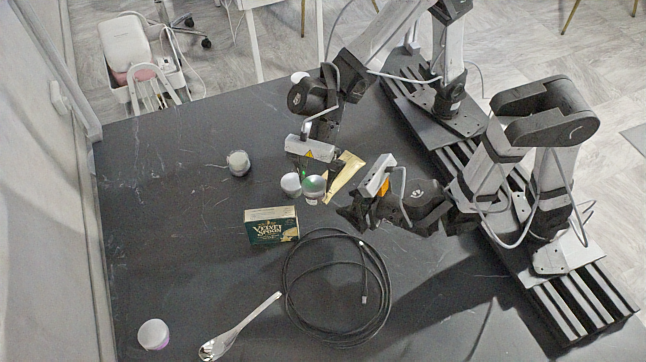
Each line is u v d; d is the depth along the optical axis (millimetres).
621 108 2534
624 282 1923
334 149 939
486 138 715
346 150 1177
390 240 1031
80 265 1778
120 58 1982
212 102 1306
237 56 2847
